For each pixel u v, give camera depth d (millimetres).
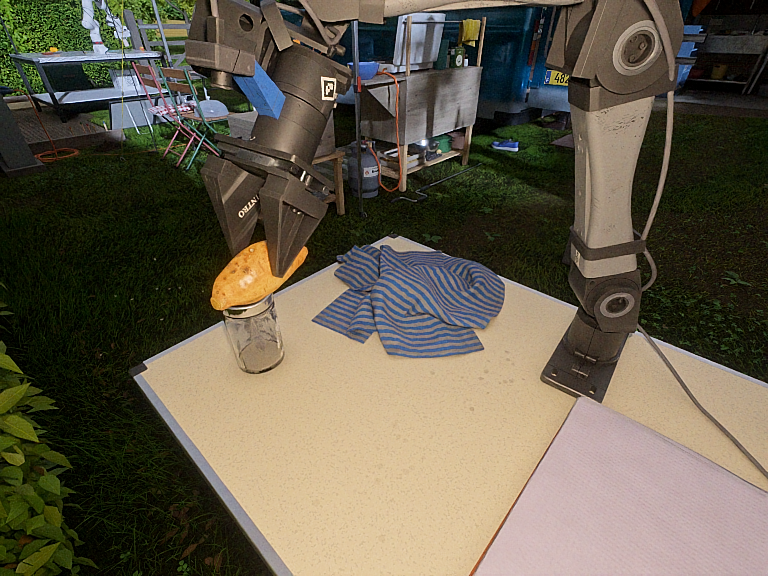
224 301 370
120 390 1355
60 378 1366
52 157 3750
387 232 2364
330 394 481
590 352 502
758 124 4953
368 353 541
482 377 504
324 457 411
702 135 4471
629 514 345
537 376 505
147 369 516
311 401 472
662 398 475
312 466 403
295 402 471
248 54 284
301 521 358
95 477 1105
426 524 356
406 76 2522
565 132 4576
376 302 578
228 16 320
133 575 883
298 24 4979
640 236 409
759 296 1832
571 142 4174
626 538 329
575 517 343
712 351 1525
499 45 3450
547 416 454
